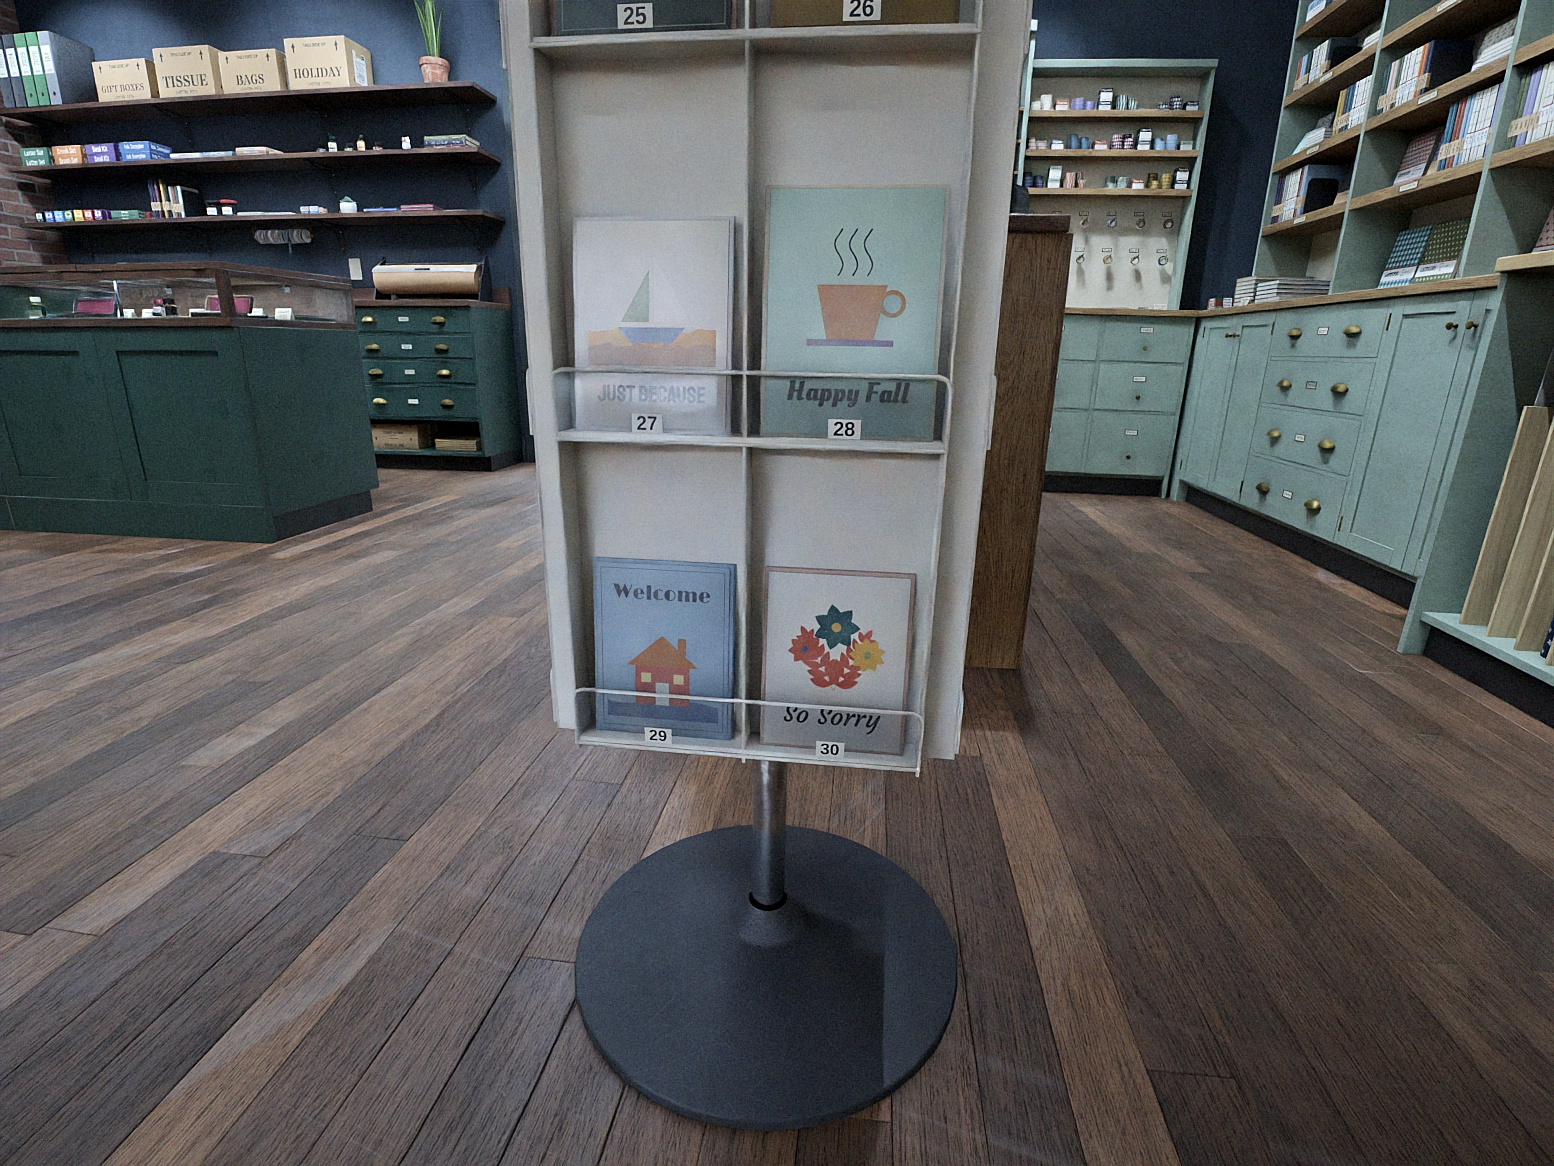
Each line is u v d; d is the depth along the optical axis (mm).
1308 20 2893
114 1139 613
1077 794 1159
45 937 825
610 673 595
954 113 460
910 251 478
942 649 569
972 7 441
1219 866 995
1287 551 2685
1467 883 962
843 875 931
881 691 568
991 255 483
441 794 1126
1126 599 2109
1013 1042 733
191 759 1201
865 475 536
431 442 4185
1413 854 1021
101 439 2493
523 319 4160
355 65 3731
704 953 794
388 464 4122
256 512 2492
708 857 964
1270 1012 768
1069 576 2320
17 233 4123
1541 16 1866
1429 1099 671
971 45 448
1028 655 1699
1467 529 1642
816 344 496
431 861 978
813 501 546
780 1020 723
